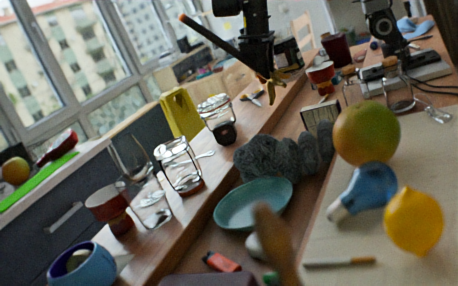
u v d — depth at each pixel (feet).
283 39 4.341
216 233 2.053
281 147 2.116
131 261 1.907
